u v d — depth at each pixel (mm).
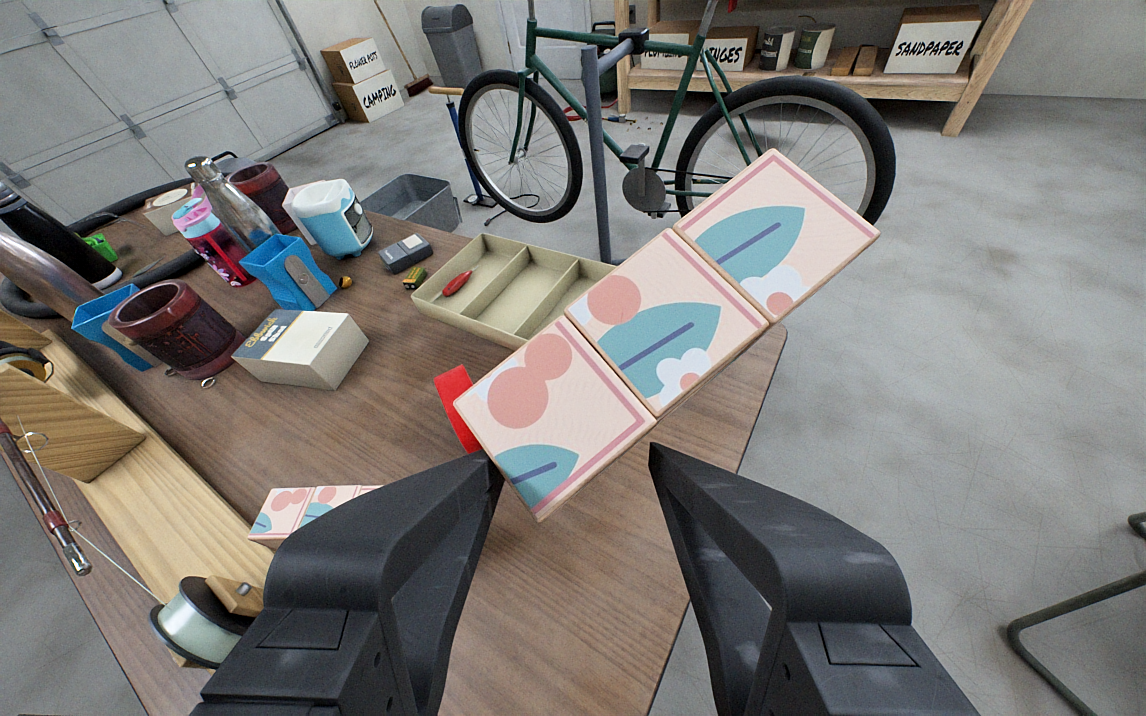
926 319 1451
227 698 55
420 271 774
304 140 3656
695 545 108
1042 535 993
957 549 1000
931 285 1548
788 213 128
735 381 537
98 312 697
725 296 124
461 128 1822
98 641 1154
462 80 3929
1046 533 994
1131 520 952
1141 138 1941
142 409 667
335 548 68
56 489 586
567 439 117
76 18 2438
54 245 858
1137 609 883
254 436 596
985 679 848
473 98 1687
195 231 766
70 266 889
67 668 1120
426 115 3658
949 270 1583
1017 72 2317
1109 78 2168
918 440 1183
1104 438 1114
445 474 104
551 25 3466
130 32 2632
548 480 115
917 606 940
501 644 387
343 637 62
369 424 579
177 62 2850
